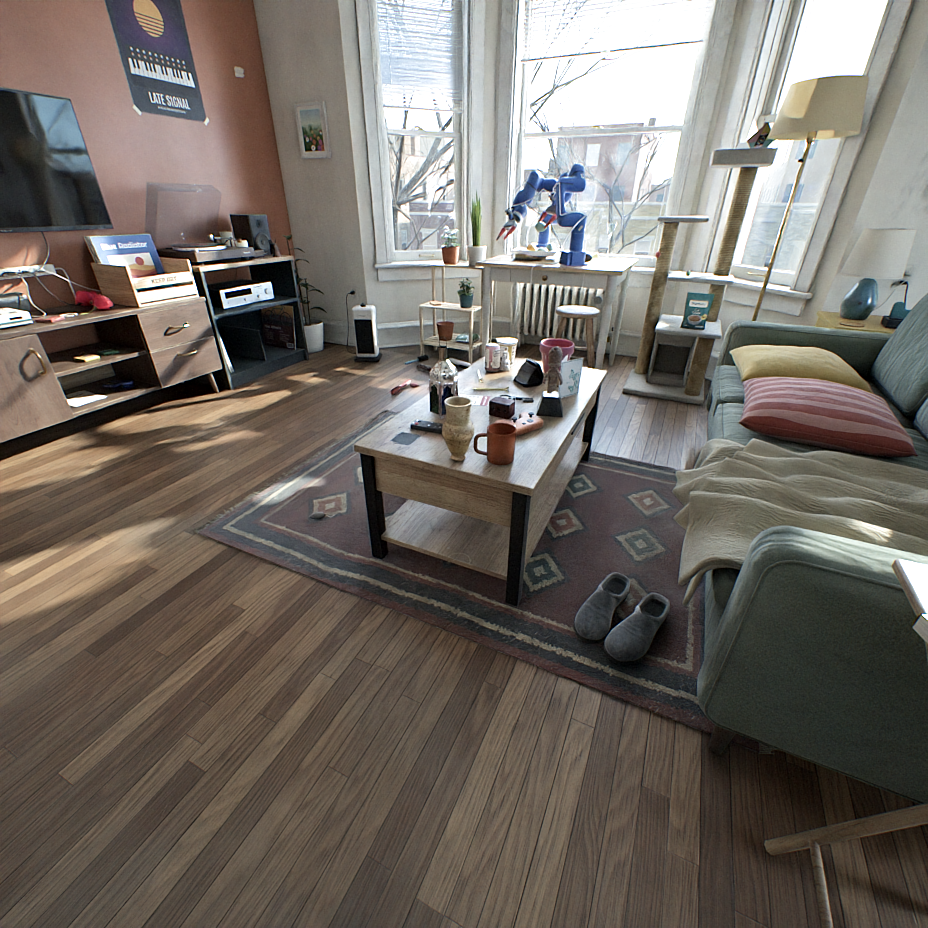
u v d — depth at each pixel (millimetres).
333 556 1579
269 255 3184
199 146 2893
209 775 980
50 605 1387
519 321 3782
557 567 1540
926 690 705
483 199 3605
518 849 872
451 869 845
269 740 1045
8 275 2186
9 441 2322
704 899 811
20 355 1978
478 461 1283
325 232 3545
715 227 2989
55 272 2351
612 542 1655
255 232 3061
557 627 1322
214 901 804
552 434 1436
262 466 2122
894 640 691
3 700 1124
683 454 2254
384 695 1142
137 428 2465
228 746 1033
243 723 1078
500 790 960
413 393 2946
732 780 979
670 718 1094
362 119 3106
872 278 2110
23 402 2022
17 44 2078
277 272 3275
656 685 1165
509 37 3103
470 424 1231
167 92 2664
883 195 2183
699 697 945
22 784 963
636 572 1522
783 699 823
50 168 2217
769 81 2639
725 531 992
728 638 843
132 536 1674
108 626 1321
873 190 2189
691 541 1051
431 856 862
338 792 954
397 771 990
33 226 2207
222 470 2088
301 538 1662
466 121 3323
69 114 2238
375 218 3393
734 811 929
